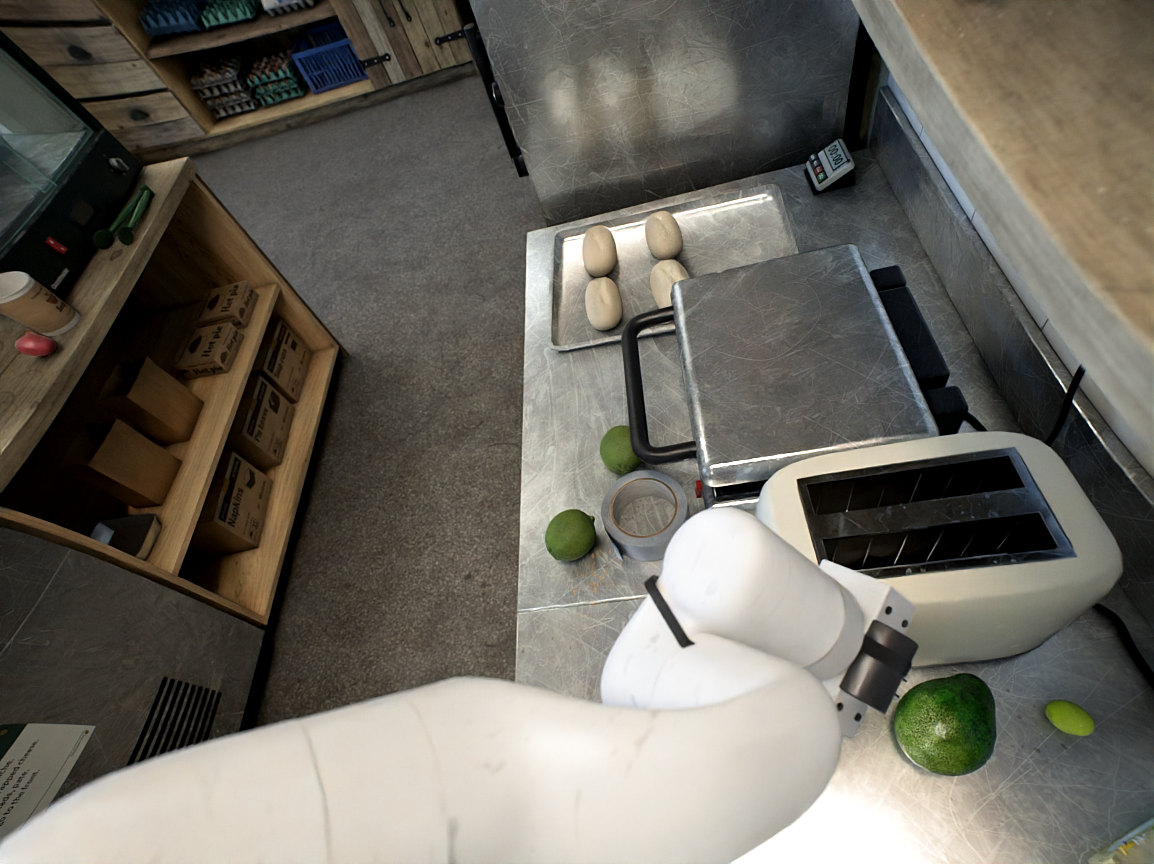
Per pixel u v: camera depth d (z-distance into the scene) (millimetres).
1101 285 262
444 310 2570
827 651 386
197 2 3693
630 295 1026
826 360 684
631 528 792
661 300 951
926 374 660
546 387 964
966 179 344
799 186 1065
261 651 1837
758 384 690
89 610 1334
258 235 3313
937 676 618
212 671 1606
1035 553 479
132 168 1754
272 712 1777
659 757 249
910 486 566
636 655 357
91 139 1685
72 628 1301
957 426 658
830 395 659
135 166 1764
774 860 572
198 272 2123
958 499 516
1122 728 570
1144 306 252
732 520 359
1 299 1342
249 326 2065
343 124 3794
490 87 1173
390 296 2717
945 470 544
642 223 1117
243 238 2015
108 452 1569
